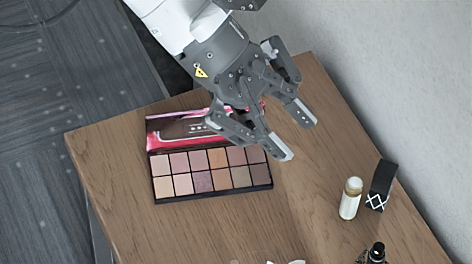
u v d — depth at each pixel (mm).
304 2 1307
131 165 1160
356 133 1206
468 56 970
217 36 1008
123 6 2391
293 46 1397
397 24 1086
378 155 1188
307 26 1325
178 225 1115
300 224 1125
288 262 1095
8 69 2256
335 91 1243
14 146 2131
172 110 1211
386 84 1160
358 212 1138
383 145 1224
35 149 2129
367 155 1187
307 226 1124
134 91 2238
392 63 1128
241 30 1031
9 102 2200
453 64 1002
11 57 2278
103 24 2353
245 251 1100
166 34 1007
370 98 1214
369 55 1177
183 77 2270
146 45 2322
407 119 1139
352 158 1183
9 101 2202
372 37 1154
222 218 1124
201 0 1004
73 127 2169
